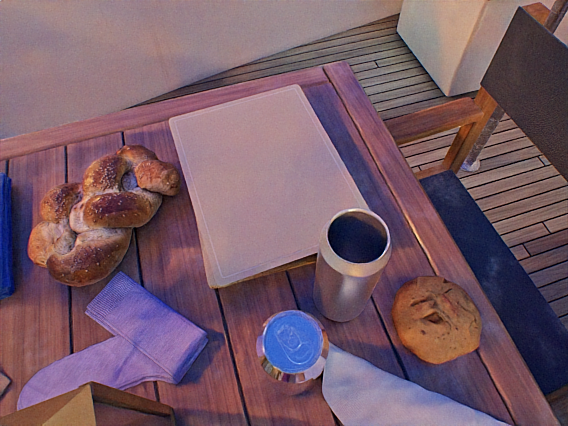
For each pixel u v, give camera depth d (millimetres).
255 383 440
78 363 448
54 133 636
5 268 496
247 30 1703
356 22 1953
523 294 780
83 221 484
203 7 1529
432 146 1570
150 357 448
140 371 443
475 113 763
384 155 603
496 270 807
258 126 590
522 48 628
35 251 491
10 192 578
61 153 615
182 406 429
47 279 506
